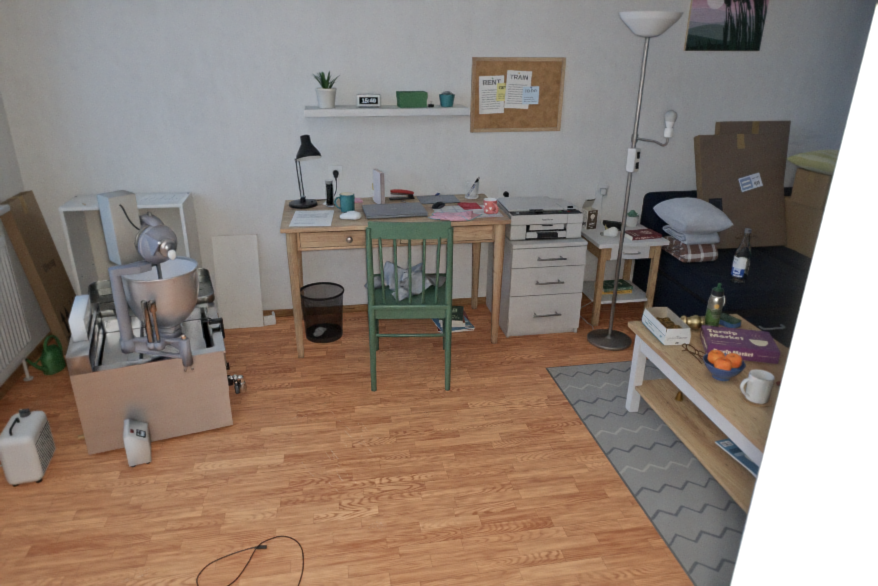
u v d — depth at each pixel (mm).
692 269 3594
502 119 3725
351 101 3549
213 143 3504
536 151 3850
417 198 3740
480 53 3575
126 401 2602
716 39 3765
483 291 4146
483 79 3618
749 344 2546
